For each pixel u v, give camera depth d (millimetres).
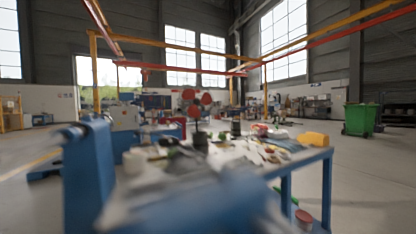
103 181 945
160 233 94
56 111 9177
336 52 7469
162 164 646
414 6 3385
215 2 15317
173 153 678
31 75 8819
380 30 5980
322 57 8068
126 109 2411
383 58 5956
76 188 836
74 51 9472
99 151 926
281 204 682
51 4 9377
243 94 14718
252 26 13302
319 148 816
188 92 2241
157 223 98
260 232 122
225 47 15850
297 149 780
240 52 14382
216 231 122
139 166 564
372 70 6263
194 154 701
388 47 5799
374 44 6165
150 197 418
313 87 8420
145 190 444
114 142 2359
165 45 5717
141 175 554
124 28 11408
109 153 1133
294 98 9331
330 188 859
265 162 645
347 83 6951
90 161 868
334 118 7188
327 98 7744
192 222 105
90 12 3220
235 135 1140
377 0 6025
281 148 798
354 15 4433
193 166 154
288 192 654
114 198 417
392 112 5188
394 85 5714
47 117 8565
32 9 8977
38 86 8756
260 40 12361
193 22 14164
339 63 7356
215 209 115
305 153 743
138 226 96
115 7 11090
